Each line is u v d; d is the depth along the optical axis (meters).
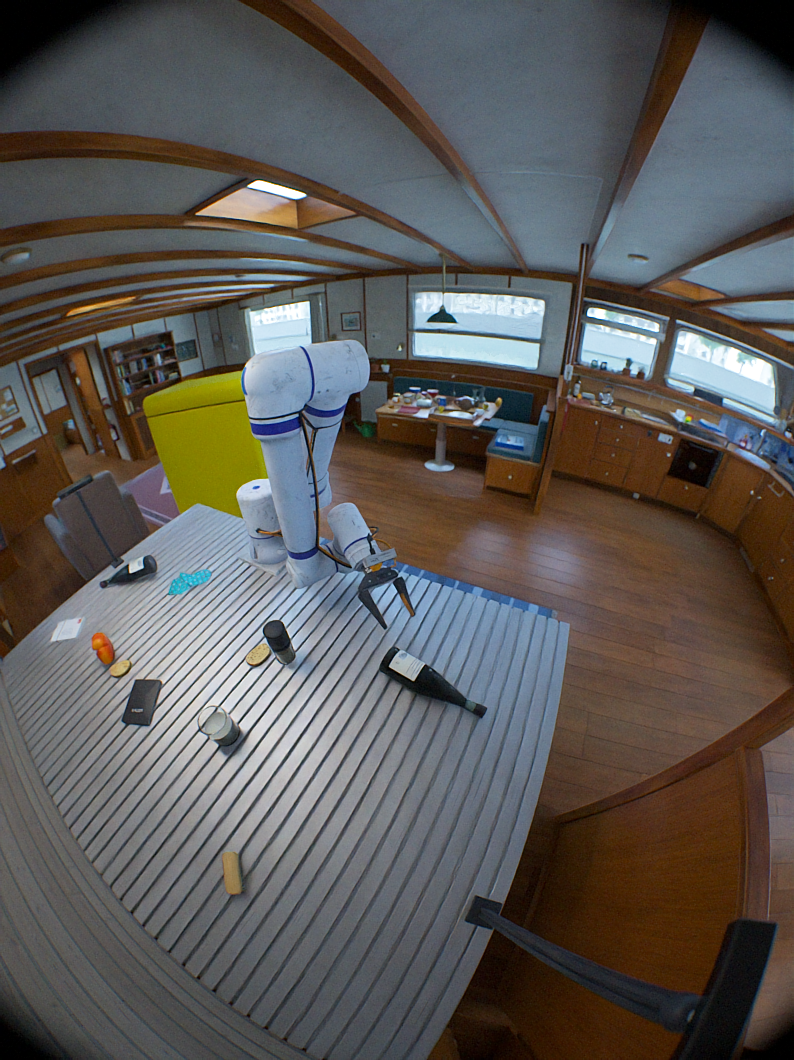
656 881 0.366
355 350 0.662
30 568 2.256
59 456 3.138
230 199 0.991
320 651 0.928
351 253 2.311
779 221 0.330
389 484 3.300
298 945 0.349
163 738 0.670
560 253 1.808
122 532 2.171
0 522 2.496
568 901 0.600
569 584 2.164
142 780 0.578
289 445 0.701
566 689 1.544
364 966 0.319
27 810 0.326
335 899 0.430
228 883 0.410
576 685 1.557
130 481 3.695
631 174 0.483
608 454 3.014
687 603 1.949
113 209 0.587
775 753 0.964
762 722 0.333
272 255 1.970
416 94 0.354
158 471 3.873
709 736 1.178
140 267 1.391
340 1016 0.227
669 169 0.414
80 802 0.473
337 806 0.602
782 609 1.589
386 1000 0.261
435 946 0.353
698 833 0.349
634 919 0.339
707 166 0.312
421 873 0.479
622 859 0.520
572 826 0.881
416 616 1.035
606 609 1.966
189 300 3.316
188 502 2.198
